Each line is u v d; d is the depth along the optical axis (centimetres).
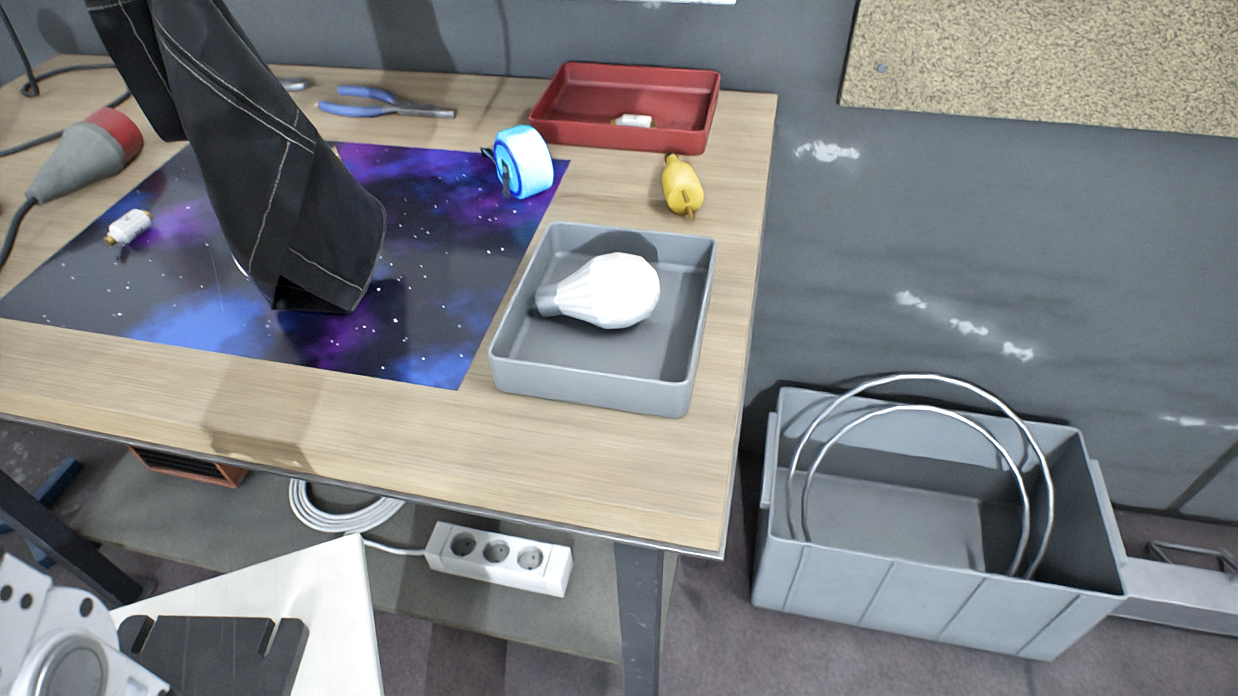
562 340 55.1
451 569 101.5
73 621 29.9
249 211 47.7
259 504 111.8
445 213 68.6
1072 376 106.6
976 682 107.0
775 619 115.5
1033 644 104.5
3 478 95.5
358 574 47.3
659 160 73.9
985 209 90.1
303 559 48.3
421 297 59.9
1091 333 100.1
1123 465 118.0
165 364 55.7
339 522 108.3
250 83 43.9
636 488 45.8
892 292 103.1
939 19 73.4
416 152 77.2
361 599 46.1
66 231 69.7
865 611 109.0
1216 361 98.5
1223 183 80.4
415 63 93.7
